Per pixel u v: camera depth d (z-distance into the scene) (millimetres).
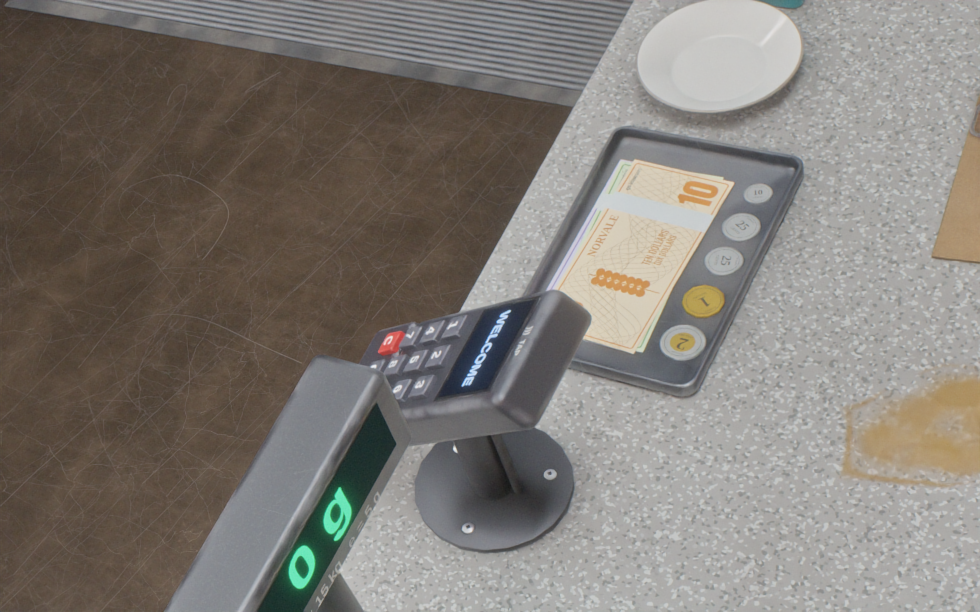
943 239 1095
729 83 1208
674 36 1236
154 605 2146
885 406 1054
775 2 1234
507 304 955
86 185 2559
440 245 2286
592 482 1093
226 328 2333
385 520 1128
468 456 1055
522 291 1185
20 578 2233
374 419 759
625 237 1172
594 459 1100
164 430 2280
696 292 1132
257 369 2281
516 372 907
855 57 1194
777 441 1065
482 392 914
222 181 2474
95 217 2520
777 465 1057
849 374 1072
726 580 1030
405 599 1094
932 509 1011
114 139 2590
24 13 2806
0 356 2442
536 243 1202
